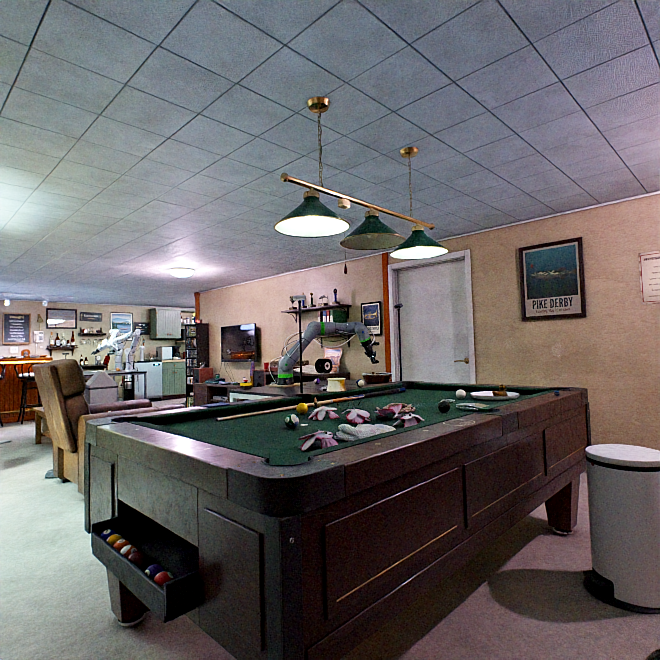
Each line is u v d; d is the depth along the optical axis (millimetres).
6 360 7015
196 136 2258
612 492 1809
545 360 3836
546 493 1987
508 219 3931
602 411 3524
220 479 1046
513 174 2885
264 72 1753
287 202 3314
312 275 5976
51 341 8776
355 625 1042
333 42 1592
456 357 4528
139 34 1525
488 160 2652
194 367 8018
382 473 1127
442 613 1756
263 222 3816
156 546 1452
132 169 2641
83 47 1581
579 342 3649
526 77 1833
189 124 2137
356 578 1051
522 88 1912
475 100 1998
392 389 2918
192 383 7794
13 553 2398
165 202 3236
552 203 3511
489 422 1579
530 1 1425
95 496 1700
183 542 1460
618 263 3461
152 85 1818
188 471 1157
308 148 2429
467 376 4439
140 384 9443
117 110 1997
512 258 4053
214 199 3202
